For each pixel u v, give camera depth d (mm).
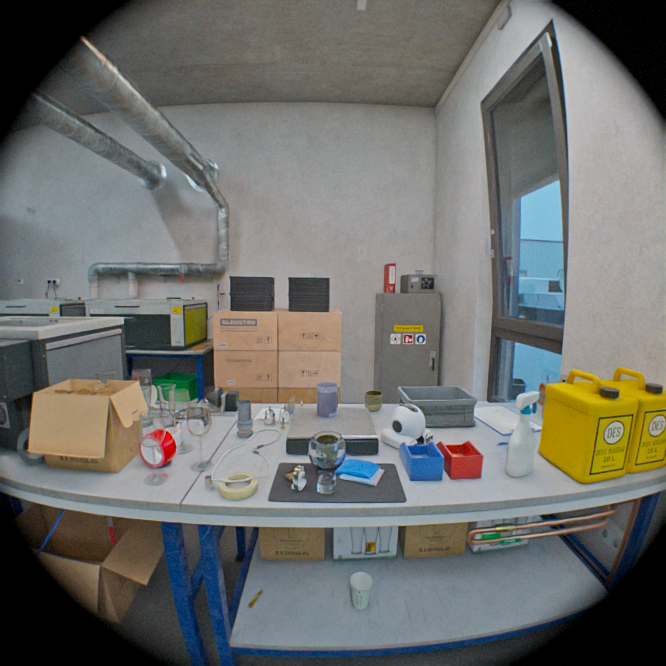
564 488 892
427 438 1216
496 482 948
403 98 3499
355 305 3859
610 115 1248
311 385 3082
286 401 3092
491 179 2482
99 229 3672
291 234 3757
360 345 3906
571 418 959
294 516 847
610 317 1339
